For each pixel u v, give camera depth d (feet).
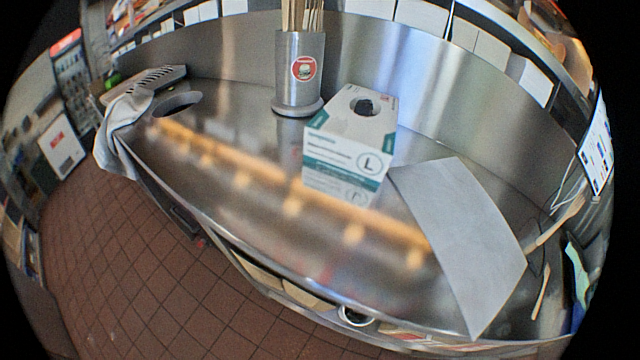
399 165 0.940
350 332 2.175
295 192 0.787
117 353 1.343
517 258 0.528
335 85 1.296
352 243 0.646
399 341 1.194
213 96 1.431
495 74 0.618
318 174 0.862
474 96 0.803
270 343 2.402
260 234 0.652
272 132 1.066
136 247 3.175
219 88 1.559
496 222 0.695
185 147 0.958
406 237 0.662
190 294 2.790
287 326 2.636
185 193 0.746
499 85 0.640
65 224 2.830
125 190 4.209
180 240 3.514
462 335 0.371
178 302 2.627
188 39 1.538
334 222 0.701
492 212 0.742
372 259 0.605
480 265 0.549
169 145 0.970
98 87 2.407
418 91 1.016
